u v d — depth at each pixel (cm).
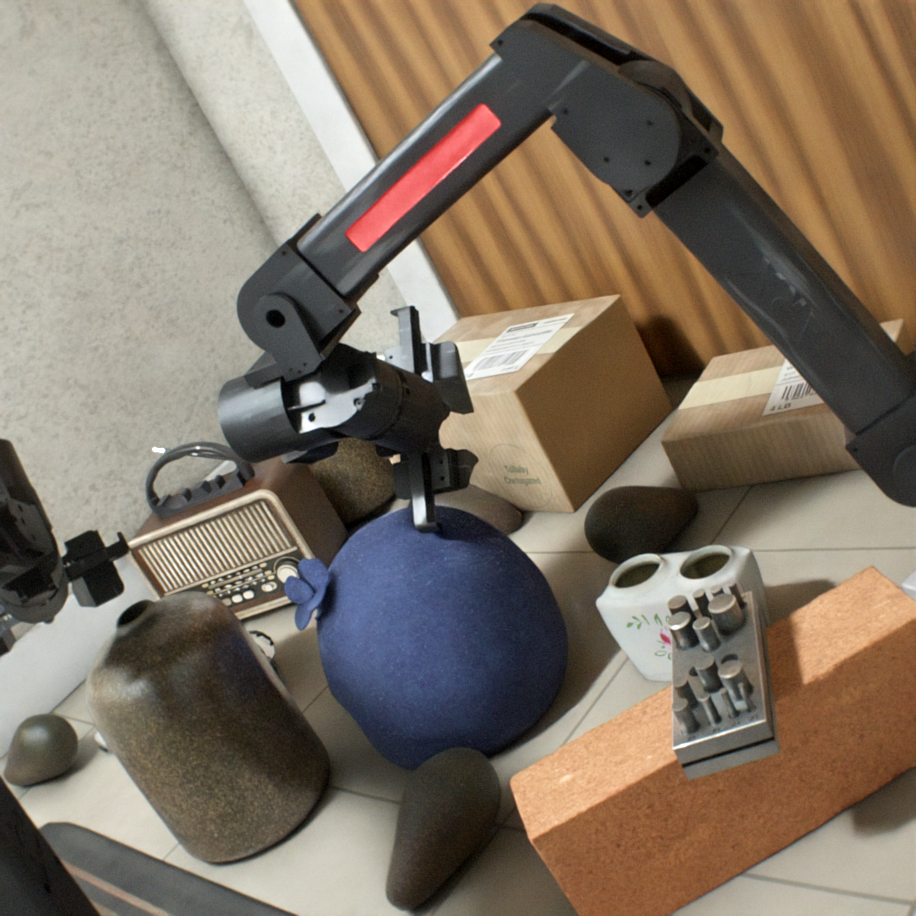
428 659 83.1
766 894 63.2
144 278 144.9
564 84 61.9
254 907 83.3
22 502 82.8
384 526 91.2
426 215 69.6
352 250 72.0
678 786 62.4
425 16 119.9
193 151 150.4
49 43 136.2
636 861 63.5
